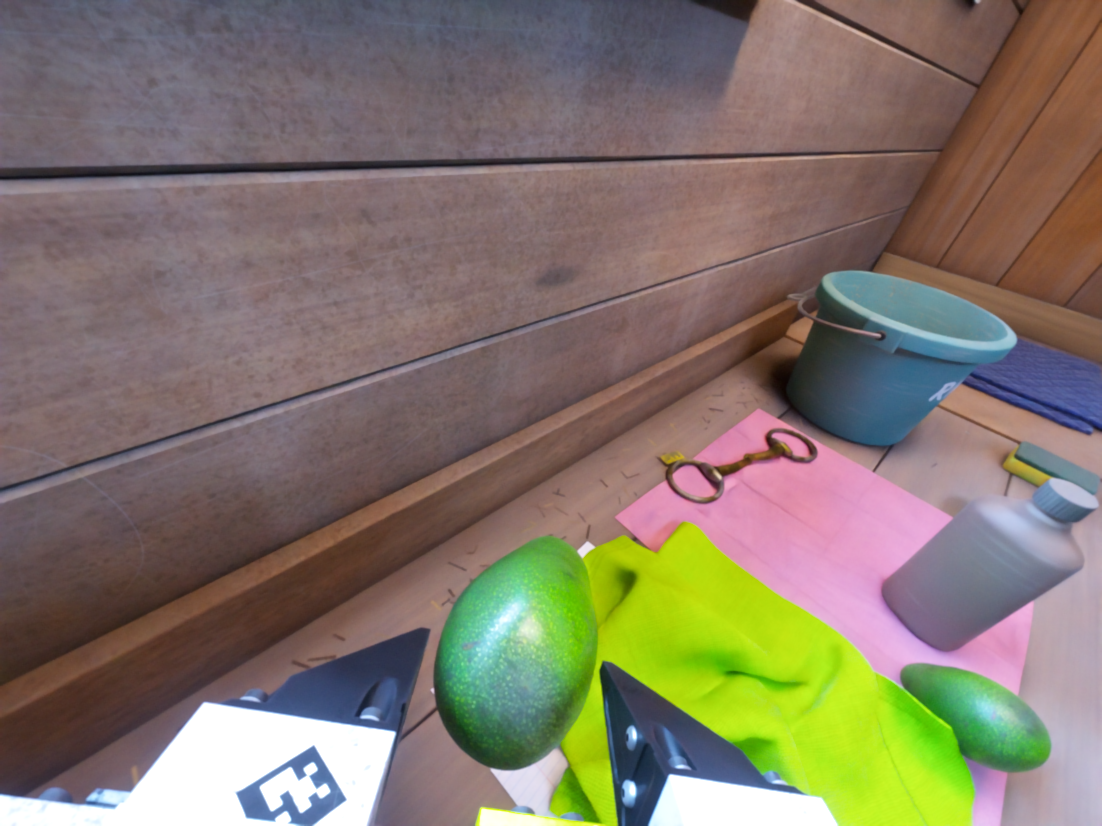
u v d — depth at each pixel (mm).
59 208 182
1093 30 950
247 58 197
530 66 287
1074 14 960
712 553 496
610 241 435
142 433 246
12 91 160
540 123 314
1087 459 750
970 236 1196
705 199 513
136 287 212
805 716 366
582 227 398
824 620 455
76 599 268
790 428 714
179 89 188
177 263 217
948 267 1250
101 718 297
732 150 498
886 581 483
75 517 245
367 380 330
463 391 404
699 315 671
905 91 768
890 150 883
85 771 302
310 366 292
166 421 251
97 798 89
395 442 380
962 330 691
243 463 296
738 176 536
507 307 387
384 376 338
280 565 341
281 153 223
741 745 340
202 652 327
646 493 564
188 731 91
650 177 426
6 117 162
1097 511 646
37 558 243
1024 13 1007
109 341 215
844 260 1084
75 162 179
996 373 942
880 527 567
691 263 569
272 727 96
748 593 467
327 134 232
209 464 280
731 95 445
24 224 178
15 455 214
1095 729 405
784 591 476
